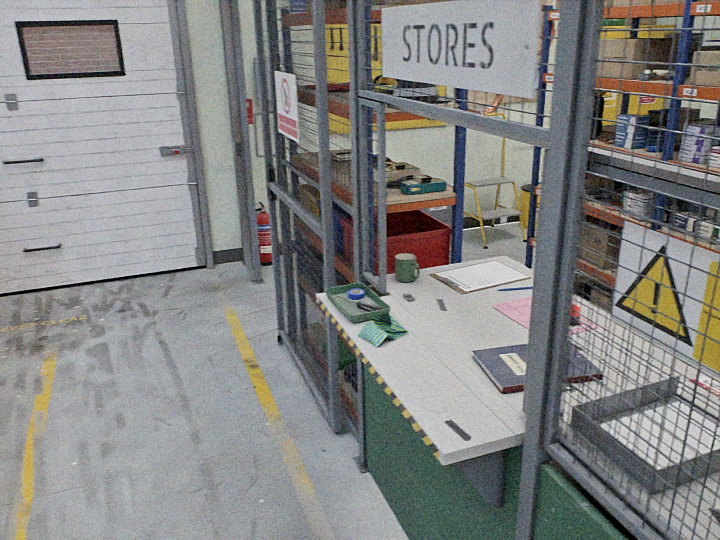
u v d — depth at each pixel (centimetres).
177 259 513.1
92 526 251.3
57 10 427.2
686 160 305.6
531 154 605.8
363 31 211.3
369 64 210.6
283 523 250.3
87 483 275.6
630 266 115.4
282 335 388.8
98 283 498.5
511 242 568.3
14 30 422.5
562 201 122.9
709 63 283.2
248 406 329.3
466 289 233.4
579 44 112.5
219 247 528.7
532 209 421.8
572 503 135.7
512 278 242.4
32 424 318.6
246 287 483.2
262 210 515.5
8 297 476.0
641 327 115.0
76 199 471.2
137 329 418.8
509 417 157.2
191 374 361.7
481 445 147.8
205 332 412.1
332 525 248.7
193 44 469.6
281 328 396.3
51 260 479.5
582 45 112.8
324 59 239.6
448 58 156.6
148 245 501.2
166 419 319.9
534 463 145.4
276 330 412.3
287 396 337.4
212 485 272.4
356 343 196.3
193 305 453.6
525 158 604.9
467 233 596.2
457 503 192.8
